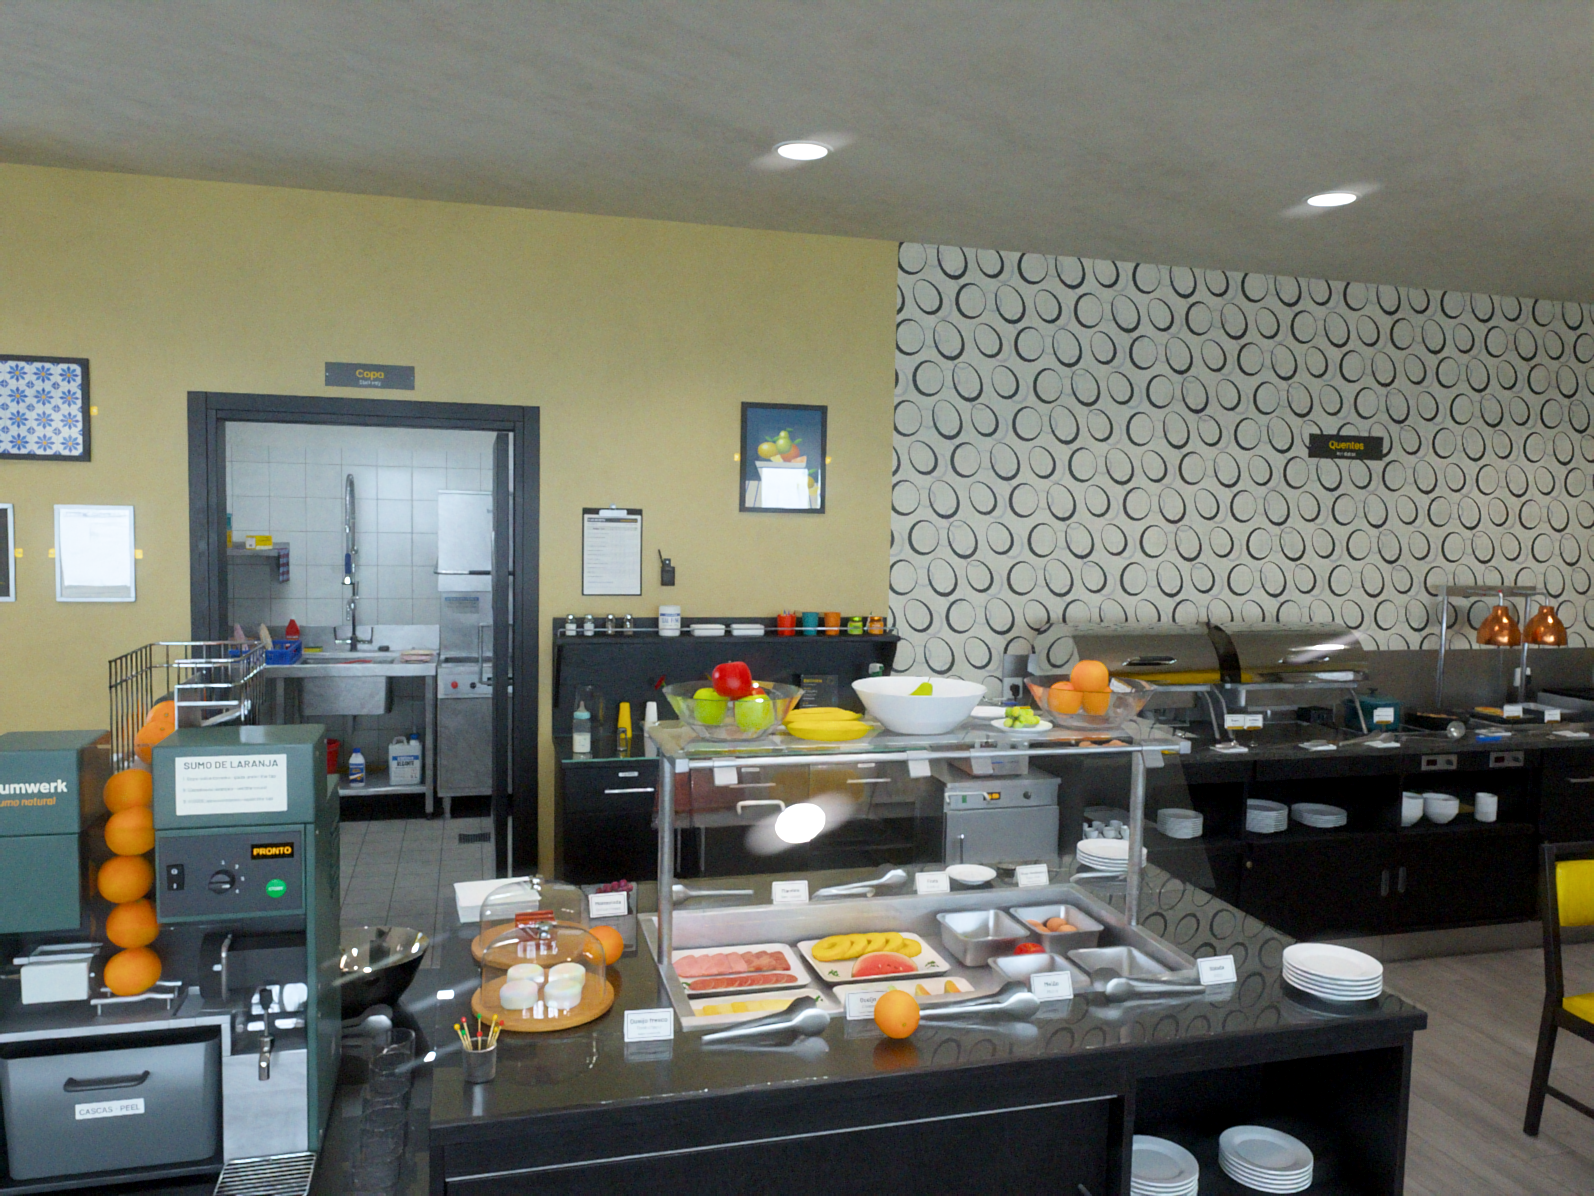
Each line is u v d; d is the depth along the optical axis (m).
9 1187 1.711
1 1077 1.707
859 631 4.605
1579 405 5.643
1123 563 5.045
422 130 3.412
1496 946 4.950
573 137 3.448
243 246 4.038
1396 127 3.201
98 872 1.758
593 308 4.369
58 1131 1.731
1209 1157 2.345
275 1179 1.737
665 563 4.511
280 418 4.107
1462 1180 3.190
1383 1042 2.123
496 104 3.179
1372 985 2.126
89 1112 1.740
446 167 3.780
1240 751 4.486
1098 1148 2.029
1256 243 4.562
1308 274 5.103
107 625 4.014
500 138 3.471
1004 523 4.881
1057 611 4.978
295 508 6.965
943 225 4.392
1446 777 5.341
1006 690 4.917
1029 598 4.938
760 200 4.098
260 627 6.949
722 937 2.551
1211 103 3.052
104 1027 1.726
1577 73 2.793
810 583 4.676
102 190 3.911
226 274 4.030
